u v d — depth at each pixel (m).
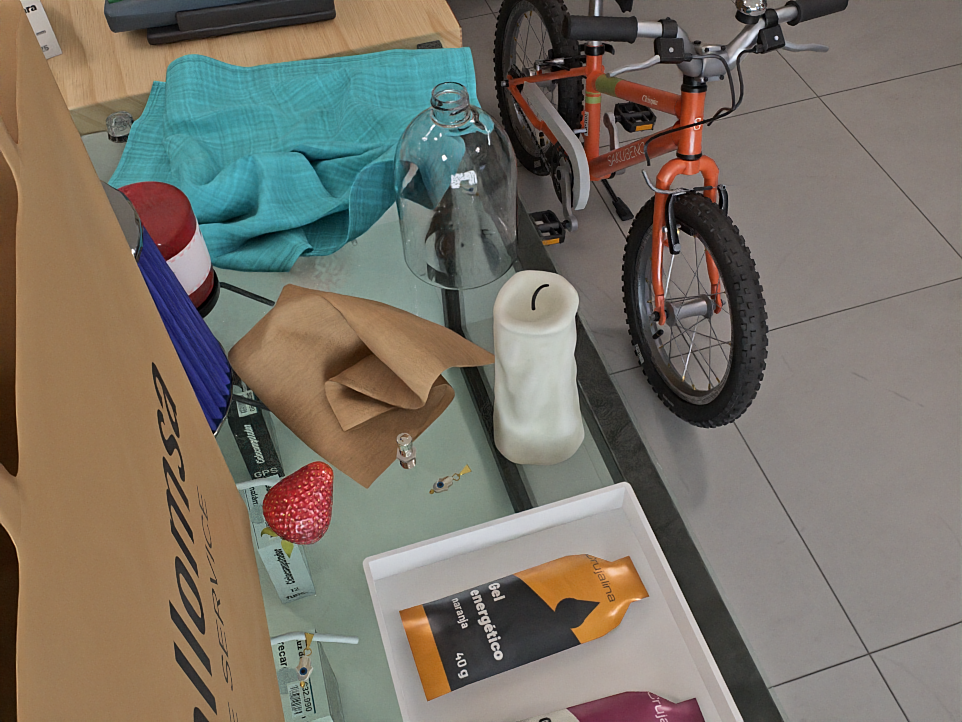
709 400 1.556
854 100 2.242
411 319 0.575
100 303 0.307
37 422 0.211
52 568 0.195
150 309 0.399
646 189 2.074
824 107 2.230
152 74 0.826
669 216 1.483
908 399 1.702
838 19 2.454
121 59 0.842
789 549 1.528
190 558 0.345
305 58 0.833
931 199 2.022
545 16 1.843
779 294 1.869
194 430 0.436
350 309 0.561
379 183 0.684
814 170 2.093
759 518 1.564
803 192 2.050
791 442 1.654
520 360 0.501
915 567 1.500
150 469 0.317
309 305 0.570
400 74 0.777
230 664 0.369
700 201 1.473
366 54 0.830
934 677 1.391
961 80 2.276
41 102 0.298
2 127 0.245
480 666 0.474
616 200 1.987
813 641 1.432
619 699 0.463
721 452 1.647
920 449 1.636
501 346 0.501
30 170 0.262
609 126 1.884
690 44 1.350
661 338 1.811
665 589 0.499
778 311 1.842
